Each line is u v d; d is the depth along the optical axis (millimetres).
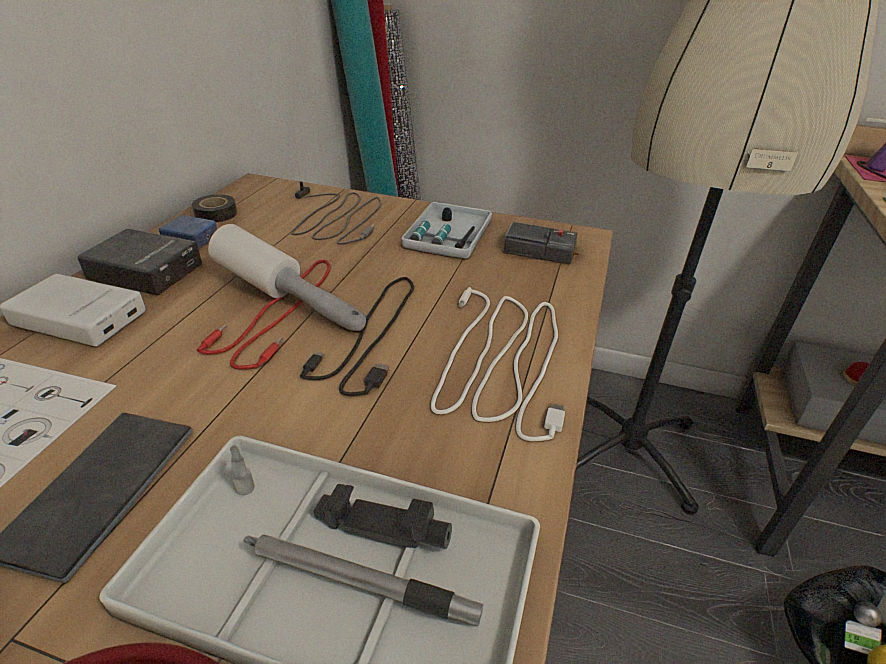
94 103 705
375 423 508
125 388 533
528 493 451
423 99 1465
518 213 1568
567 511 439
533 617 370
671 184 1401
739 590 1194
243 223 829
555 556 406
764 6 817
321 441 488
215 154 939
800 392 1384
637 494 1389
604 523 1318
